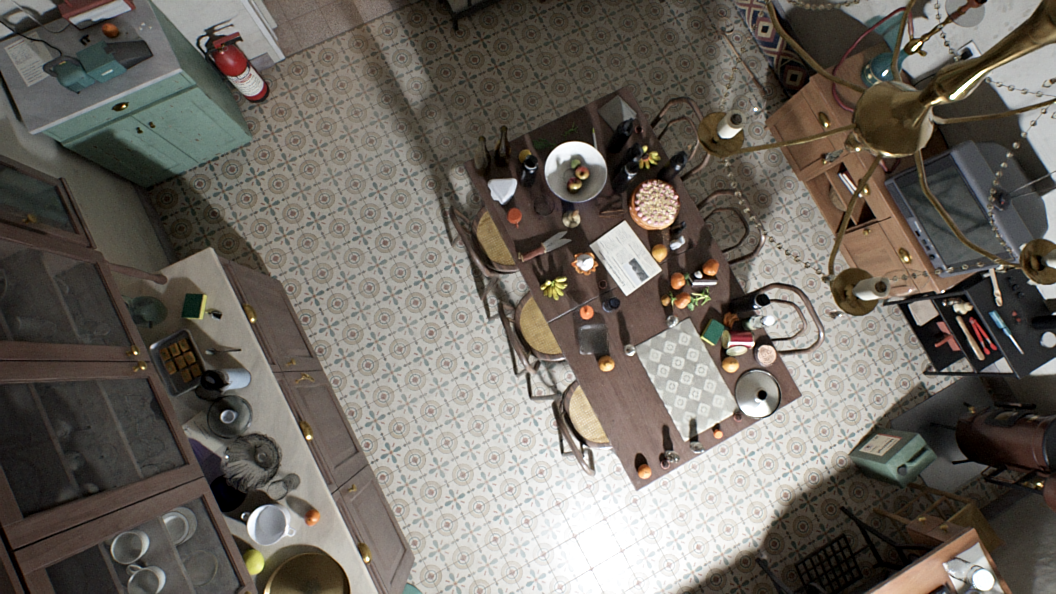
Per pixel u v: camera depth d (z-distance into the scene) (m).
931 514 3.269
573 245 2.548
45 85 2.358
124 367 1.688
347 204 3.269
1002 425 2.904
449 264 3.264
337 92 3.351
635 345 2.508
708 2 3.596
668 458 2.412
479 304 3.246
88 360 1.552
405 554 2.799
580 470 3.165
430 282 3.243
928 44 2.762
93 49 2.297
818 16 3.280
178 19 2.727
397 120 3.355
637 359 2.501
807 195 3.472
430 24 3.447
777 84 3.555
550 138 2.606
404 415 3.138
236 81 3.057
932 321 3.295
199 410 2.195
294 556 2.138
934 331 3.288
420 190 3.309
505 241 2.529
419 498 3.087
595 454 3.181
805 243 3.431
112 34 2.374
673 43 3.544
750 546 3.175
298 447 2.203
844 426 3.301
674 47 3.539
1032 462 2.746
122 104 2.471
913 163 2.869
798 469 3.249
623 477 3.176
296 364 2.635
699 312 2.548
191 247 3.176
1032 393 3.157
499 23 3.479
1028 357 2.777
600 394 2.469
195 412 2.193
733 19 3.593
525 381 3.207
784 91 3.552
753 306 2.358
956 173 2.420
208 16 2.798
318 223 3.243
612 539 3.128
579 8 3.529
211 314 2.242
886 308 3.412
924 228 2.711
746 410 2.497
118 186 2.920
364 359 3.162
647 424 2.467
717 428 2.485
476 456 3.135
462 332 3.219
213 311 2.242
